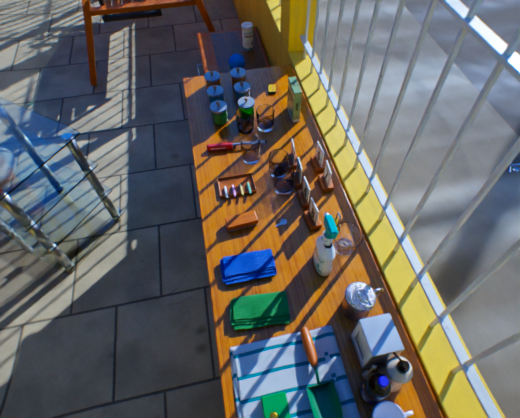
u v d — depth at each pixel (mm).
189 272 2213
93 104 3140
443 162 946
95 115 3057
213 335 1995
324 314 1190
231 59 2475
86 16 2794
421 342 1137
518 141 706
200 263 2247
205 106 1804
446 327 1072
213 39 2787
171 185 2613
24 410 1810
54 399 1829
